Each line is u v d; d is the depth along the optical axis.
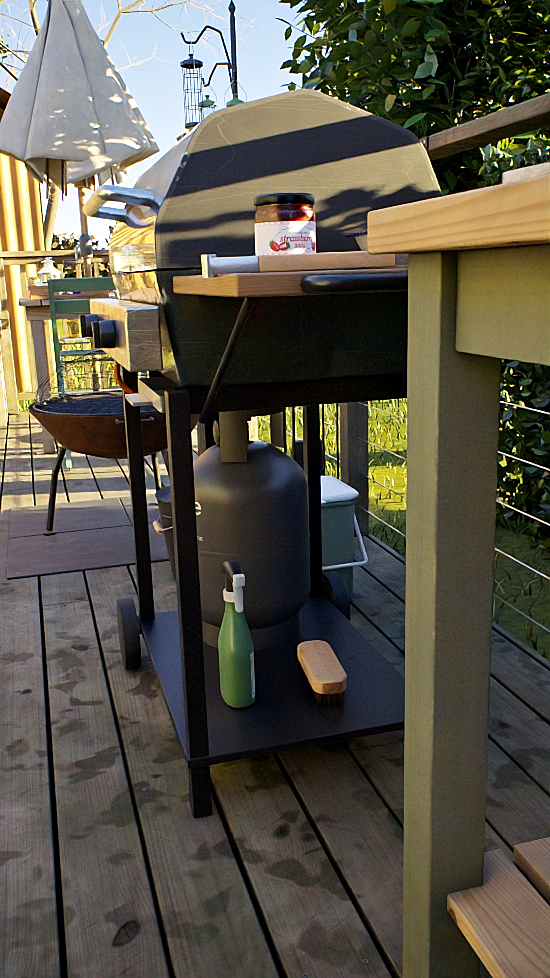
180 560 1.206
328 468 3.816
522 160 2.573
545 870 0.854
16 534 2.802
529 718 1.570
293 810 1.323
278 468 1.587
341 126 1.122
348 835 1.260
